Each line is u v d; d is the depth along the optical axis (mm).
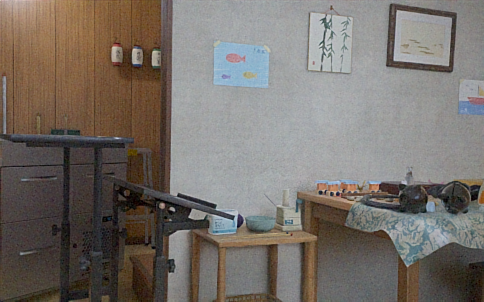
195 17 2178
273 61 2335
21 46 4046
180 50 2157
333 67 2456
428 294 2760
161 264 1369
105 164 3183
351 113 2519
